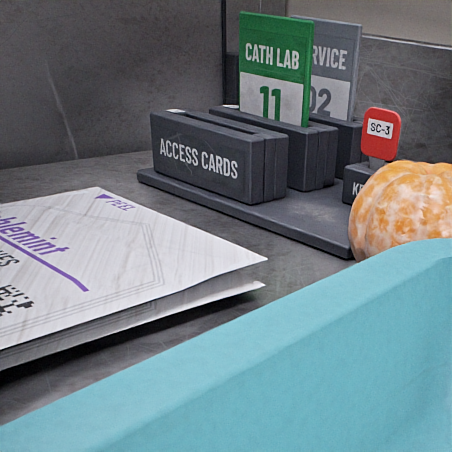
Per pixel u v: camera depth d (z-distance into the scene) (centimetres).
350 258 30.6
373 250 24.0
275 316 12.4
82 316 20.1
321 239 30.7
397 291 14.7
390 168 24.9
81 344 21.1
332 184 39.0
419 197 22.9
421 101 47.7
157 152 36.7
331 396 13.4
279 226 32.1
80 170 39.3
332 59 38.9
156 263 23.5
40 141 41.3
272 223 32.3
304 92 35.7
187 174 35.9
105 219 27.9
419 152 49.6
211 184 34.9
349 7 50.6
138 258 23.5
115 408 9.3
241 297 25.6
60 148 42.6
